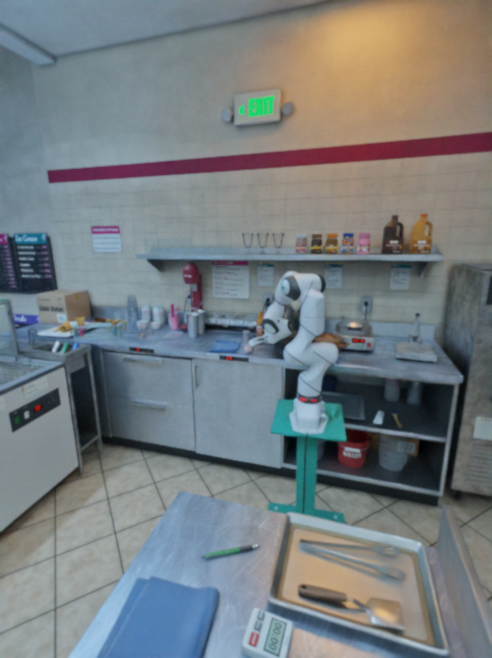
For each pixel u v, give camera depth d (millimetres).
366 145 2329
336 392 2517
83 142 2938
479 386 1918
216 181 2684
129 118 2769
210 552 828
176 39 2525
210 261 2857
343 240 2363
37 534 1981
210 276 2889
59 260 3306
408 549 823
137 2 2190
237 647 639
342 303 2624
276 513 940
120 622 673
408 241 2393
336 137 2371
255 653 616
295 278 1566
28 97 2988
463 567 656
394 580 754
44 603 1611
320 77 2316
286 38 2320
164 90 2636
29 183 3196
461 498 2206
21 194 3252
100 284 3234
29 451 2019
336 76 2288
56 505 2191
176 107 2640
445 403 2035
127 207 2962
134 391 2526
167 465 2553
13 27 2442
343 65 2262
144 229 2965
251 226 2688
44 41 2613
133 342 2488
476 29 2032
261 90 2439
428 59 2128
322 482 2339
